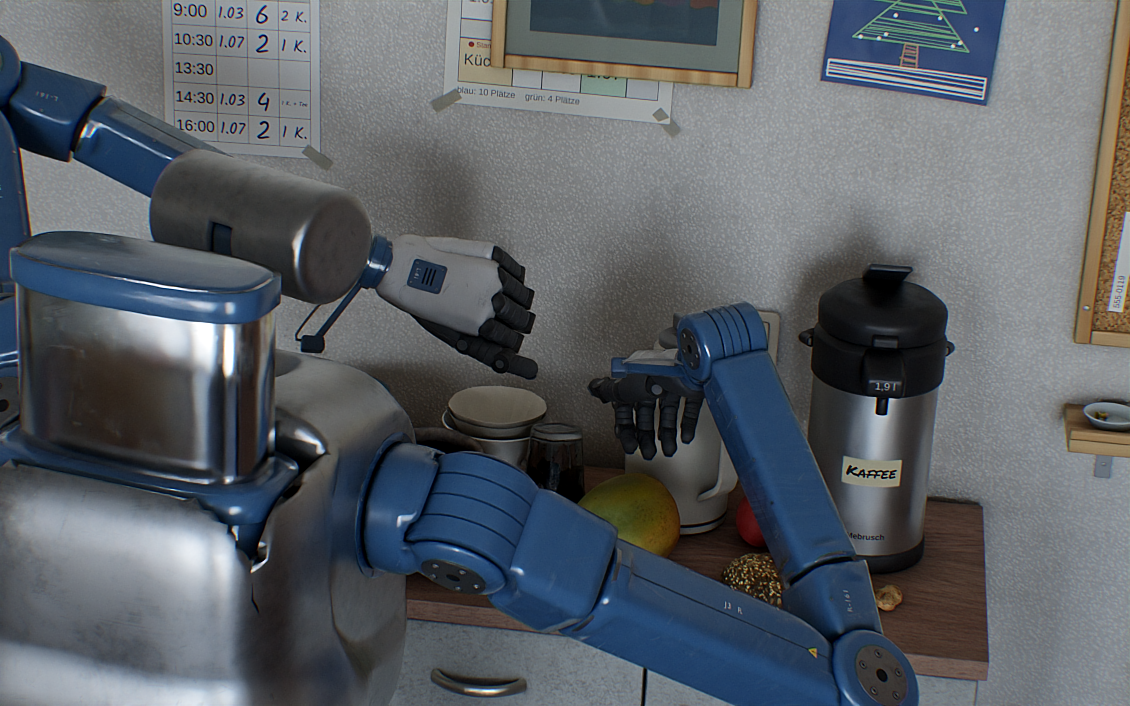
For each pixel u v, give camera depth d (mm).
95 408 2295
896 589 3071
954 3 3140
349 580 2455
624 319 3352
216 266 2277
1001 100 3178
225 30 3289
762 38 3193
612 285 3338
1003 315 3276
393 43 3264
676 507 3087
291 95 3308
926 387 3066
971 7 3139
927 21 3153
